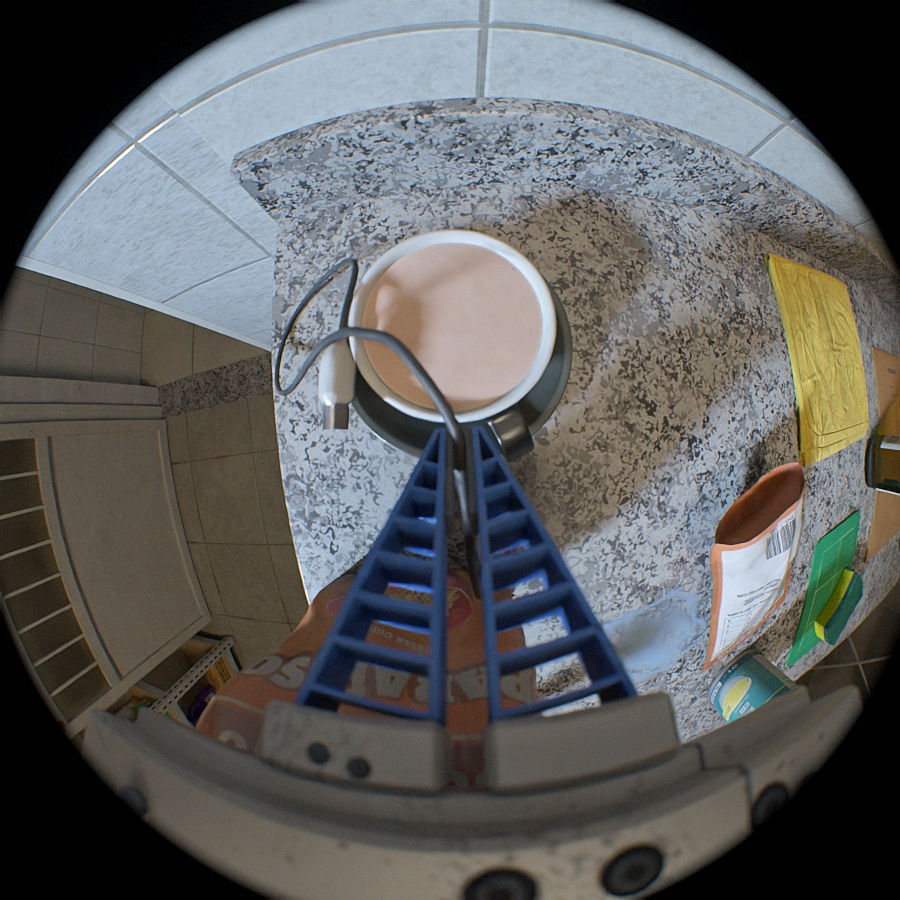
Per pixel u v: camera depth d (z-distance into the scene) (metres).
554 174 0.163
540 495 0.198
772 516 0.150
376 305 0.135
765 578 0.148
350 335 0.097
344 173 0.148
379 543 0.066
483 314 0.135
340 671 0.052
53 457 0.502
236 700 0.073
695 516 0.197
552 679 0.210
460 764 0.063
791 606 0.205
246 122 0.093
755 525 0.155
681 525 0.198
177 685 0.747
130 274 0.185
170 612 0.927
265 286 0.321
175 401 1.077
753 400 0.189
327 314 0.190
